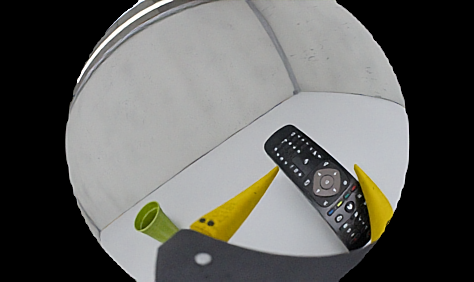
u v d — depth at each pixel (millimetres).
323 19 303
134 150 483
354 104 368
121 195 483
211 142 598
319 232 165
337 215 101
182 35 449
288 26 467
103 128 405
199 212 328
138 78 432
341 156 258
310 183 134
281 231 202
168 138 534
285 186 280
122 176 475
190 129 557
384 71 212
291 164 158
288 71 649
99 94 362
